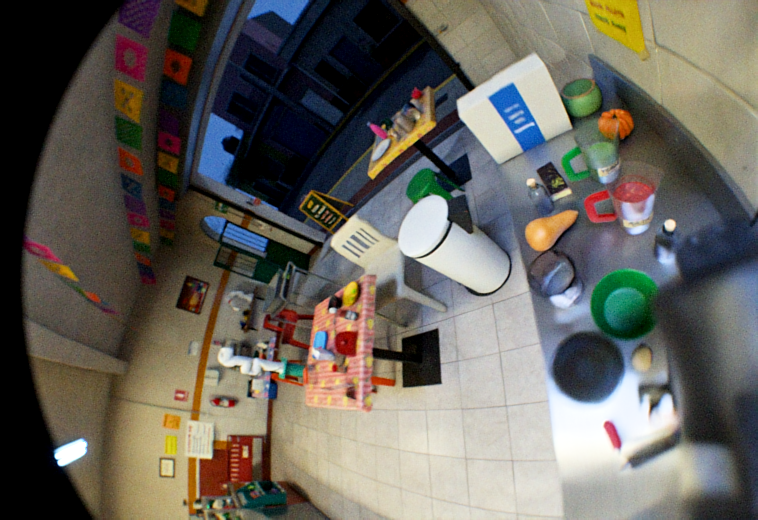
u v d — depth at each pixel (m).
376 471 1.756
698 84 0.200
